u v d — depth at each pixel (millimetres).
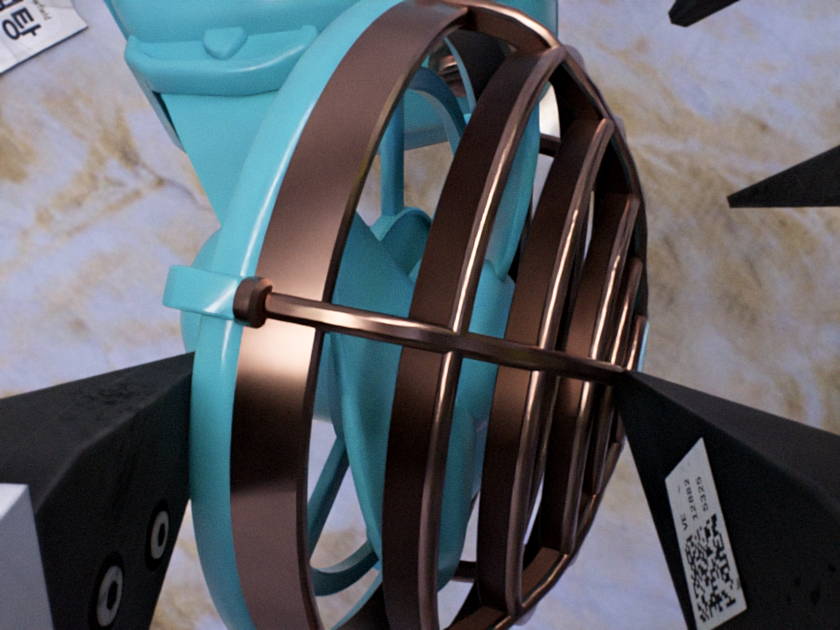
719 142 415
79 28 397
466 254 89
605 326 106
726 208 410
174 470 89
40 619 55
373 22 108
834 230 412
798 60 426
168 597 362
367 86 97
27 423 67
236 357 90
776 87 423
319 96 97
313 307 86
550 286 97
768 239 409
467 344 88
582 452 107
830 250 410
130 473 73
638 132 413
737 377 397
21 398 76
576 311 108
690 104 418
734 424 84
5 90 393
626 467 386
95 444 63
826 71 426
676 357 396
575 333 107
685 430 91
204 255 150
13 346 375
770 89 422
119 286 383
